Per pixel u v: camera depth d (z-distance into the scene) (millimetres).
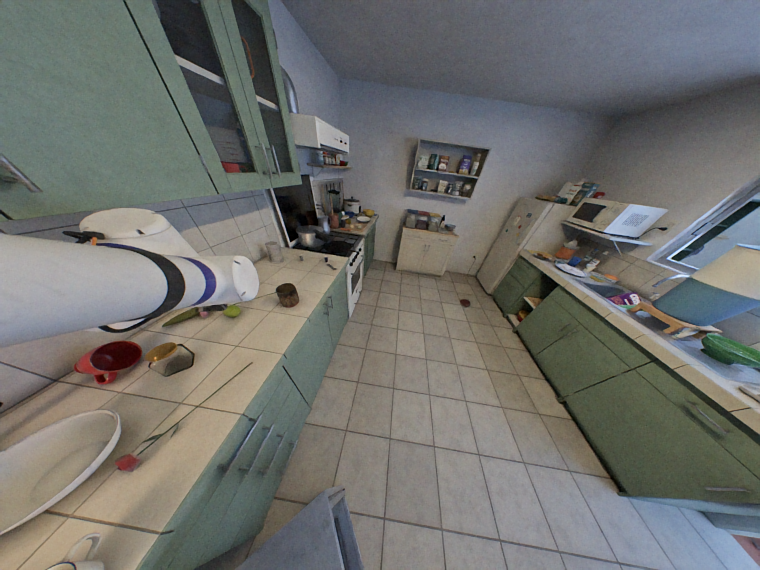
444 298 2495
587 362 1286
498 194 2343
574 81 1327
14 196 274
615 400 1106
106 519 326
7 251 103
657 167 1451
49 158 296
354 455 1042
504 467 1081
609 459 1090
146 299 174
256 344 654
